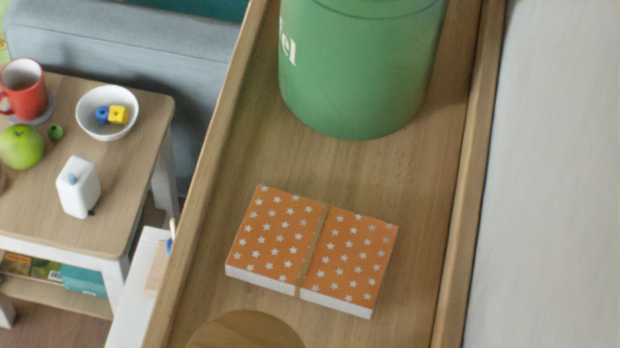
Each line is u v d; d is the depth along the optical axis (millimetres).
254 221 608
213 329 450
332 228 608
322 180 642
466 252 569
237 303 594
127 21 1971
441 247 620
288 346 447
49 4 1987
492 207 538
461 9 725
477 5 728
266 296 597
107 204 1841
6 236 1813
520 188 445
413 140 662
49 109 1942
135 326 1481
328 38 582
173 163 2143
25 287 2124
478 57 671
